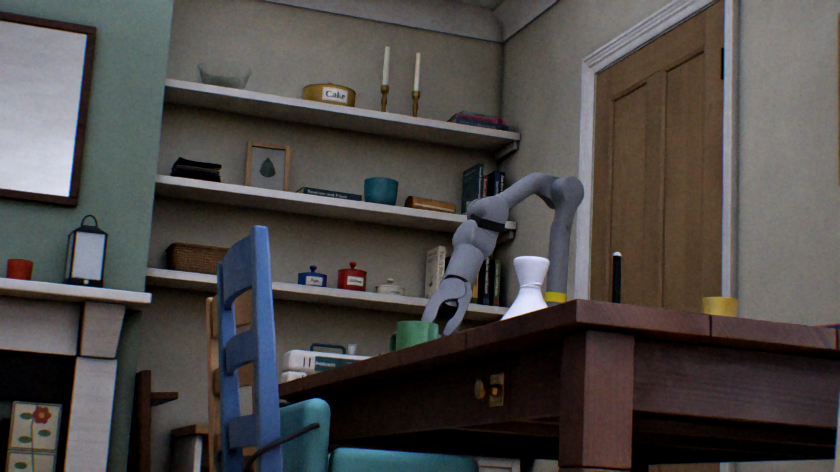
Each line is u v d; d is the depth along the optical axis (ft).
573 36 16.256
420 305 16.555
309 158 17.177
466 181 17.587
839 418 5.042
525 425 7.348
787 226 11.593
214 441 8.960
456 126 17.144
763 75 12.235
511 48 18.099
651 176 13.992
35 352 14.388
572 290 15.422
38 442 14.301
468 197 17.445
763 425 8.411
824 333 5.598
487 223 9.347
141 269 15.038
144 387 14.431
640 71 14.510
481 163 17.968
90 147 15.090
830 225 11.025
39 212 14.778
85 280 14.289
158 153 16.539
